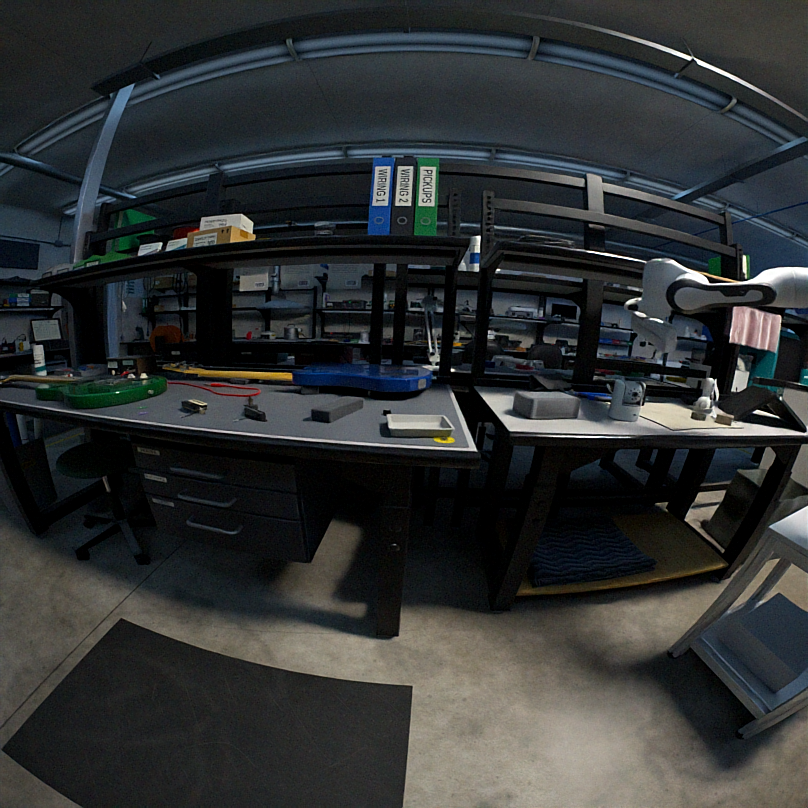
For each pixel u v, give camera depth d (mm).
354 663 657
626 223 974
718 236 2800
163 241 1340
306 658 658
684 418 762
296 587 955
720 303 527
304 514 648
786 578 686
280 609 840
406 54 1033
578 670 587
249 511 632
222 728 377
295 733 406
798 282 386
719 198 1927
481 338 1178
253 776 262
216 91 1215
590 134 1618
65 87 680
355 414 712
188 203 3130
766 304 454
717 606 491
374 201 787
